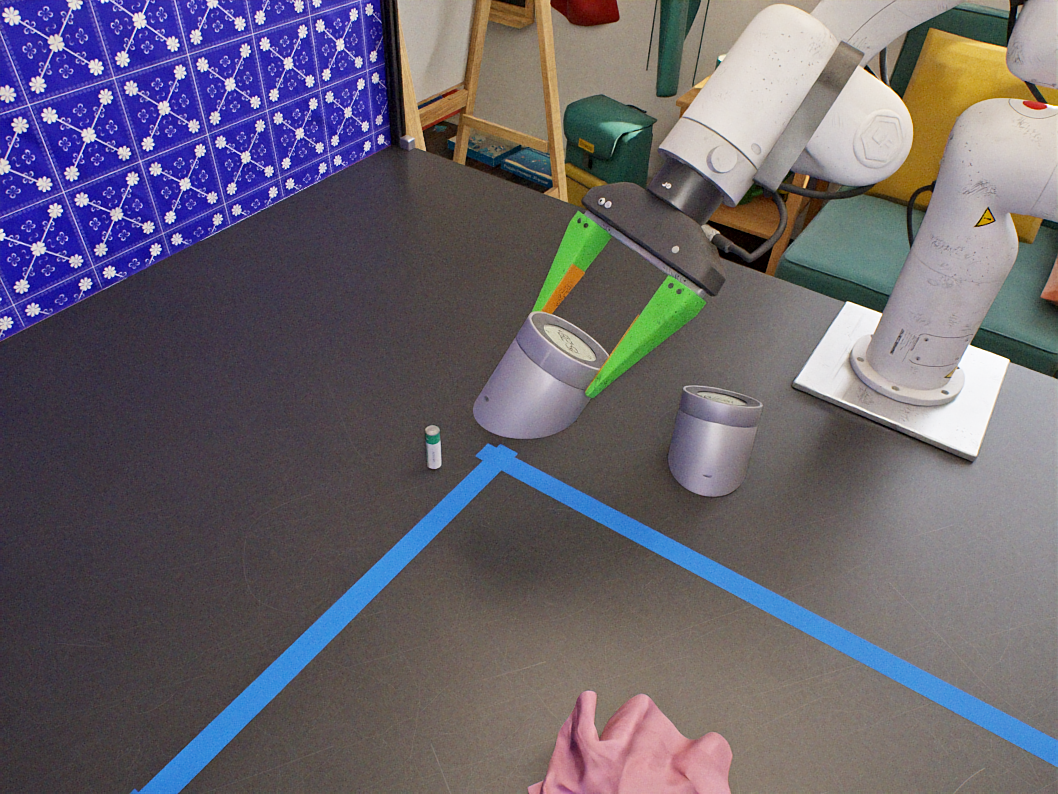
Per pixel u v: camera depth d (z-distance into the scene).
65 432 0.797
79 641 0.627
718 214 2.375
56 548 0.692
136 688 0.600
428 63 2.003
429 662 0.625
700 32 2.504
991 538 0.740
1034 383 0.915
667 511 0.750
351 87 1.194
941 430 0.834
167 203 1.010
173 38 0.925
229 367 0.882
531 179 2.946
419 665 0.622
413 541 0.712
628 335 0.590
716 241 0.572
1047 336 1.650
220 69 0.994
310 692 0.602
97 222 0.941
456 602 0.667
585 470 0.786
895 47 2.210
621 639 0.646
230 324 0.940
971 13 1.932
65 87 0.846
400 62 1.233
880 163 0.573
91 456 0.774
